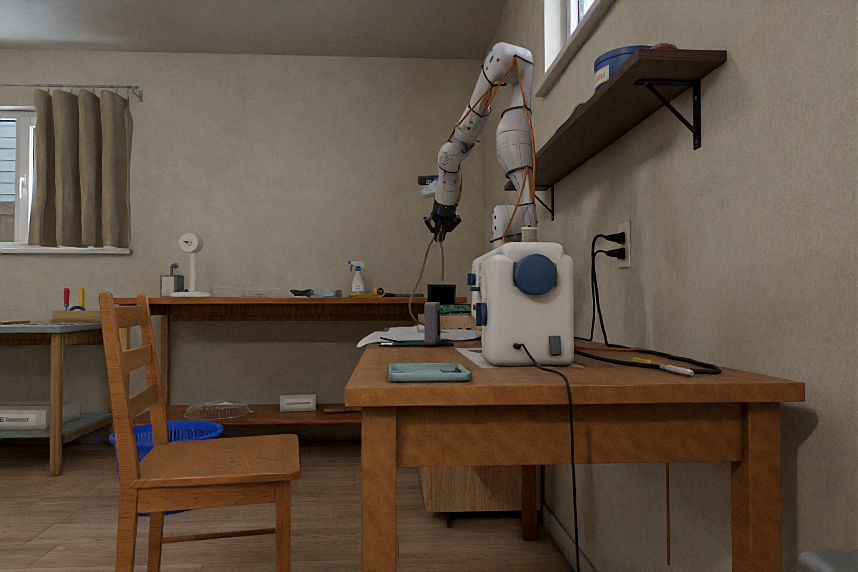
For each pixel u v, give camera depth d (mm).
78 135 3483
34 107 3376
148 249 3547
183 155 3570
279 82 3612
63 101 3374
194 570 1847
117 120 3465
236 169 3586
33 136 3618
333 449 3360
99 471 2928
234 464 1448
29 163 3581
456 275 3650
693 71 1065
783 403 874
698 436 780
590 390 741
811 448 816
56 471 2847
